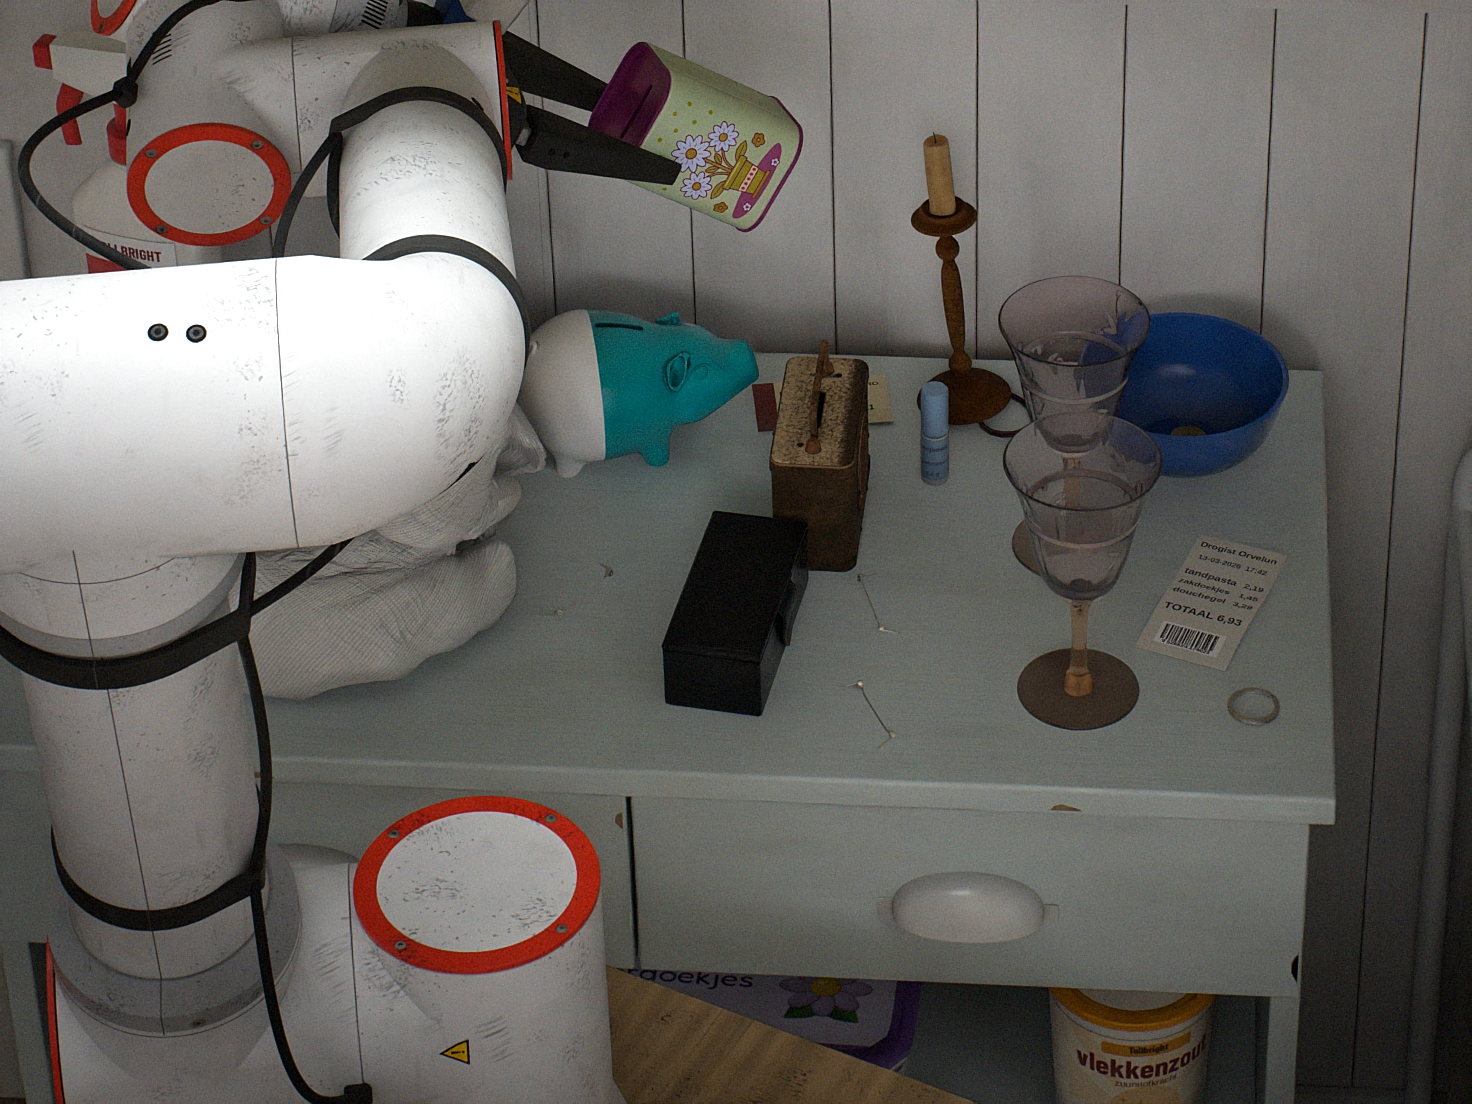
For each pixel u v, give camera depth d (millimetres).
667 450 2617
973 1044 2715
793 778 2382
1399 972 3025
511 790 2402
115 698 1763
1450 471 2784
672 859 2437
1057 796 2373
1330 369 2748
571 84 2283
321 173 2065
